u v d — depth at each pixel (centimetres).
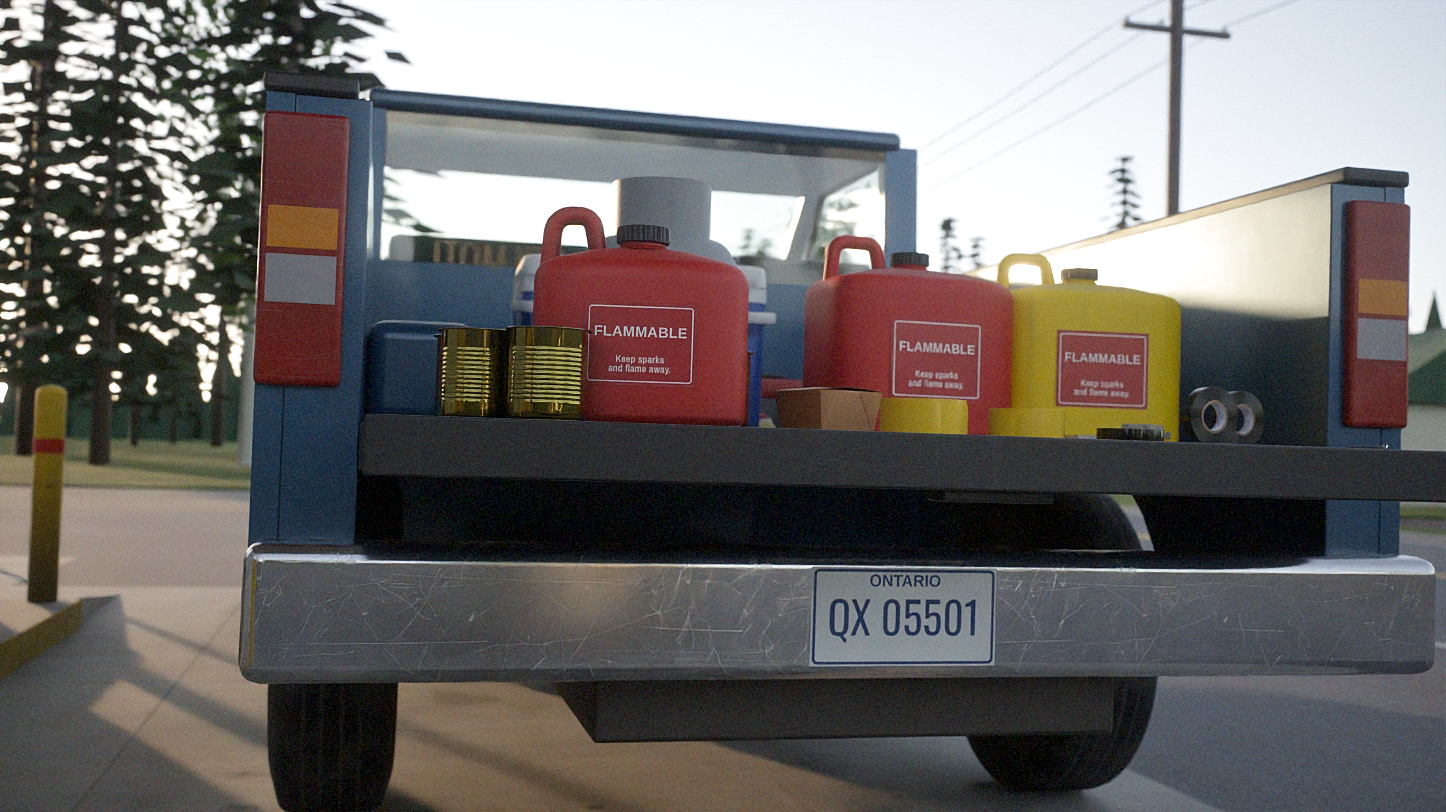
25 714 409.1
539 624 204.7
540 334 174.0
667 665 209.1
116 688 454.4
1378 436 251.5
